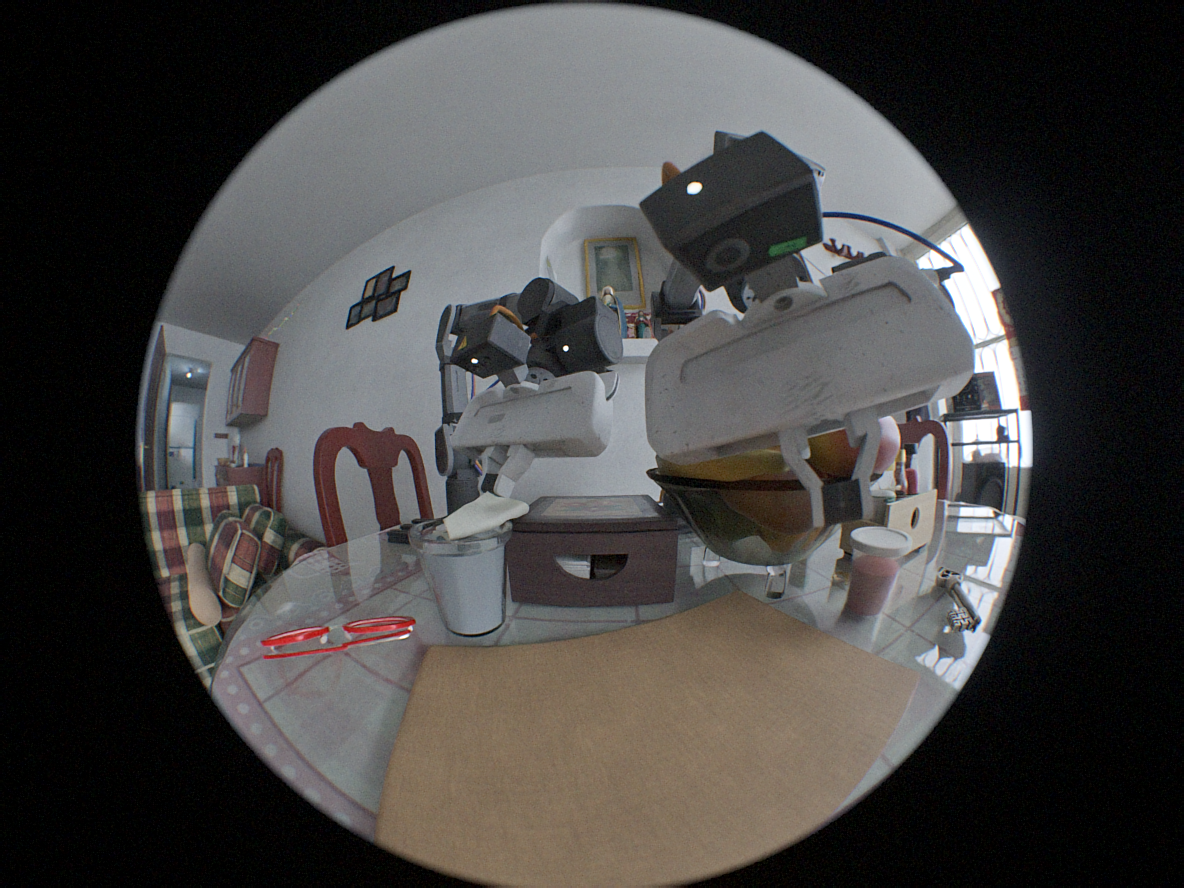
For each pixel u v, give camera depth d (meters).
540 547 0.231
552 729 0.085
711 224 0.059
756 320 0.106
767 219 0.052
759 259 0.074
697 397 0.132
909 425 0.376
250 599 0.263
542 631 0.193
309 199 0.386
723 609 0.189
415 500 0.831
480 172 0.738
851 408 0.071
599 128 0.544
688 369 0.142
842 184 0.388
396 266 0.882
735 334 0.118
